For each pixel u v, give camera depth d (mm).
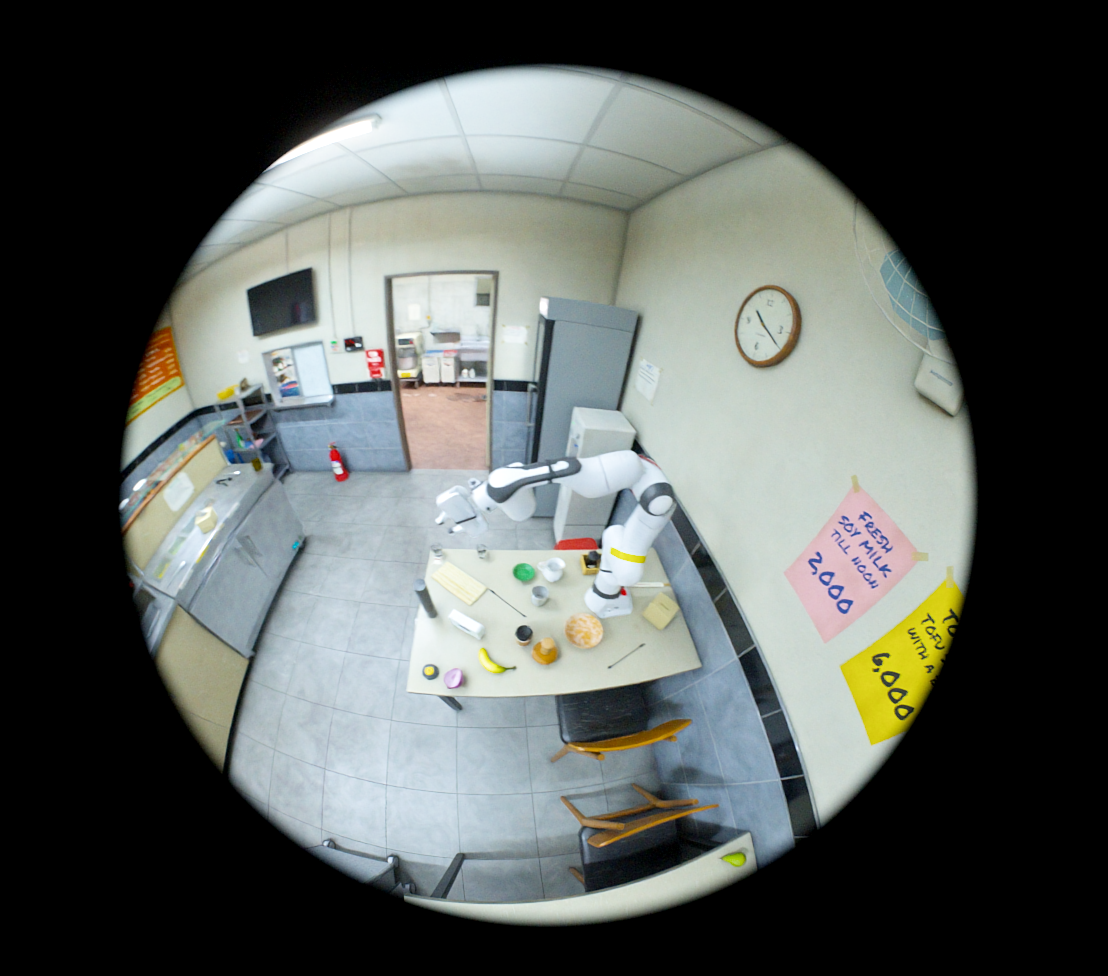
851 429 450
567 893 488
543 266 1840
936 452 218
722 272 830
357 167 669
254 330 1530
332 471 2801
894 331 263
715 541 1025
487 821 818
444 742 1137
